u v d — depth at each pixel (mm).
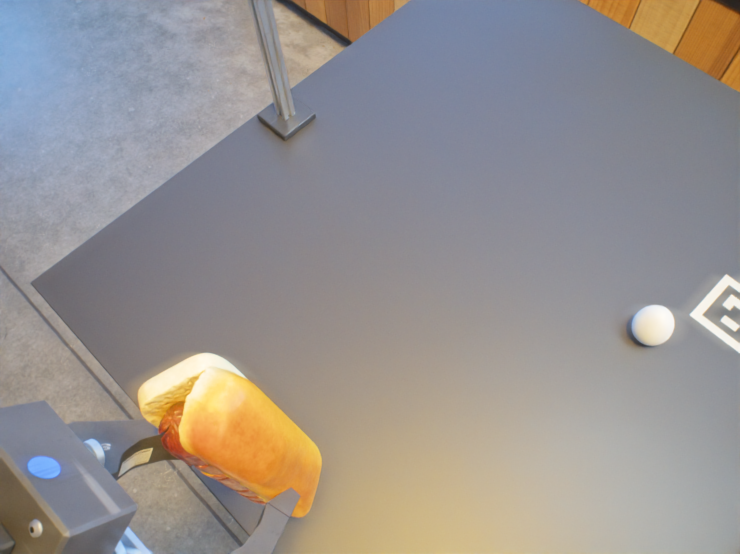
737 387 715
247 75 1959
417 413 711
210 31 2049
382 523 661
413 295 777
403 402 718
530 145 876
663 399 711
